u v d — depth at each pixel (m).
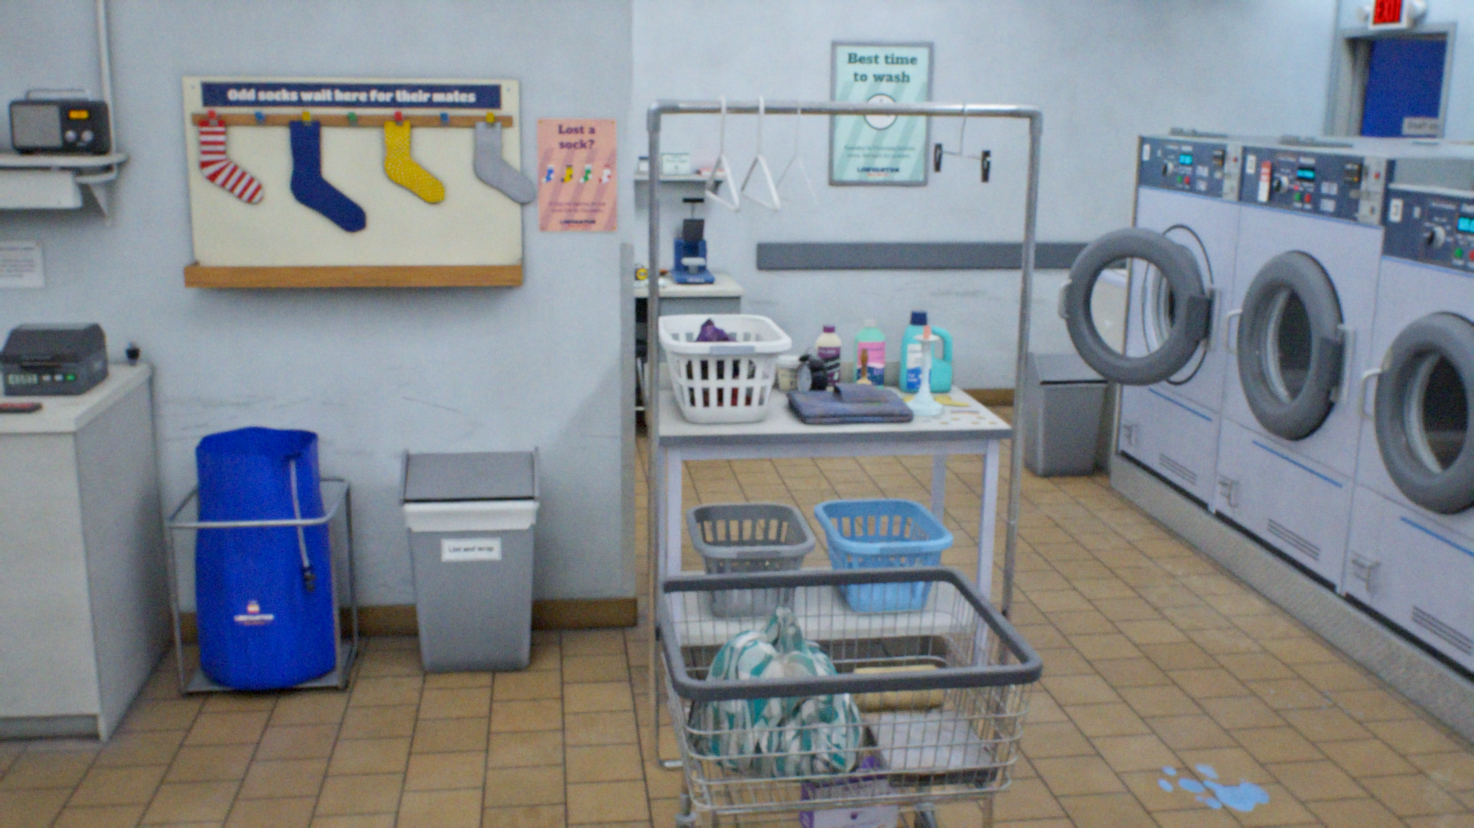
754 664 2.722
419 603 4.081
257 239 4.081
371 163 4.075
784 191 7.351
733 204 7.331
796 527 4.235
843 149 7.334
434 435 4.304
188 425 4.196
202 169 4.003
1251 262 4.965
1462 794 3.491
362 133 4.053
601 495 4.420
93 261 4.051
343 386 4.232
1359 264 4.297
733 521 5.641
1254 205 4.936
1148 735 3.803
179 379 4.161
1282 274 4.650
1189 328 5.281
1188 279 5.261
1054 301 7.691
